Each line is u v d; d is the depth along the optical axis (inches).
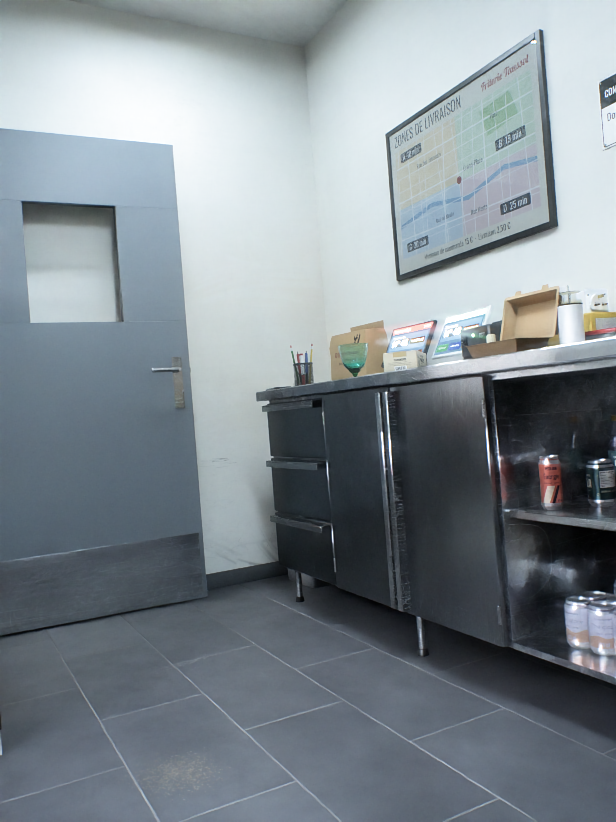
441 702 73.54
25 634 110.49
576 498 75.65
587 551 76.47
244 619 109.55
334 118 135.86
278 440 114.39
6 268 111.70
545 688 75.00
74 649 100.99
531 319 74.12
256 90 138.76
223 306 134.00
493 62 97.13
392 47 118.15
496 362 67.05
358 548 94.55
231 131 135.98
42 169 114.51
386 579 89.07
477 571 73.74
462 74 103.73
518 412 72.48
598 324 72.00
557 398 75.14
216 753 66.10
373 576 91.72
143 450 120.19
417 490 82.01
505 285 99.07
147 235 121.65
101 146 118.72
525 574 72.18
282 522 112.27
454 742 64.66
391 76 118.96
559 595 74.31
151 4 125.51
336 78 134.22
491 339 79.51
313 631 100.85
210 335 132.59
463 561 75.62
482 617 73.54
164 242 122.90
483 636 73.61
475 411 72.31
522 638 71.70
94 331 117.29
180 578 122.22
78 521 115.24
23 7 118.99
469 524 74.35
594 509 67.70
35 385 113.03
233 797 58.16
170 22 131.00
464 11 102.43
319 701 76.22
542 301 73.20
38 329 113.49
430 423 79.00
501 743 63.77
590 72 84.27
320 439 101.92
